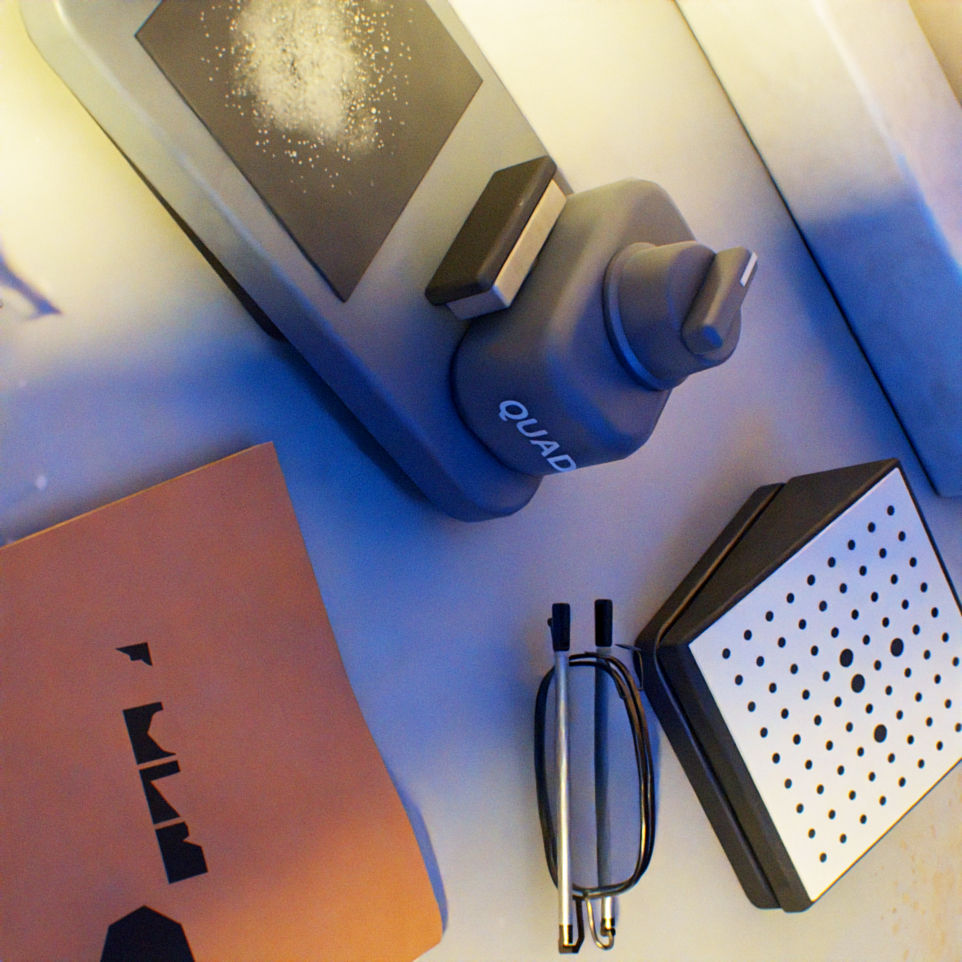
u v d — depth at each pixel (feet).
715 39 1.919
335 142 1.467
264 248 1.409
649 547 1.769
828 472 1.860
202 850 1.333
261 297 1.438
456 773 1.561
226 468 1.416
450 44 1.572
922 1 1.995
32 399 1.328
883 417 2.074
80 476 1.348
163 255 1.427
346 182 1.469
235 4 1.414
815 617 1.771
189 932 1.310
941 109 1.980
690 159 1.898
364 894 1.427
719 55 1.928
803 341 1.988
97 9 1.328
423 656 1.554
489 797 1.583
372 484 1.542
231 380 1.456
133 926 1.279
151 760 1.322
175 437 1.412
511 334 1.488
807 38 1.877
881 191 1.940
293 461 1.488
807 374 1.985
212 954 1.321
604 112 1.815
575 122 1.783
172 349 1.421
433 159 1.539
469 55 1.593
